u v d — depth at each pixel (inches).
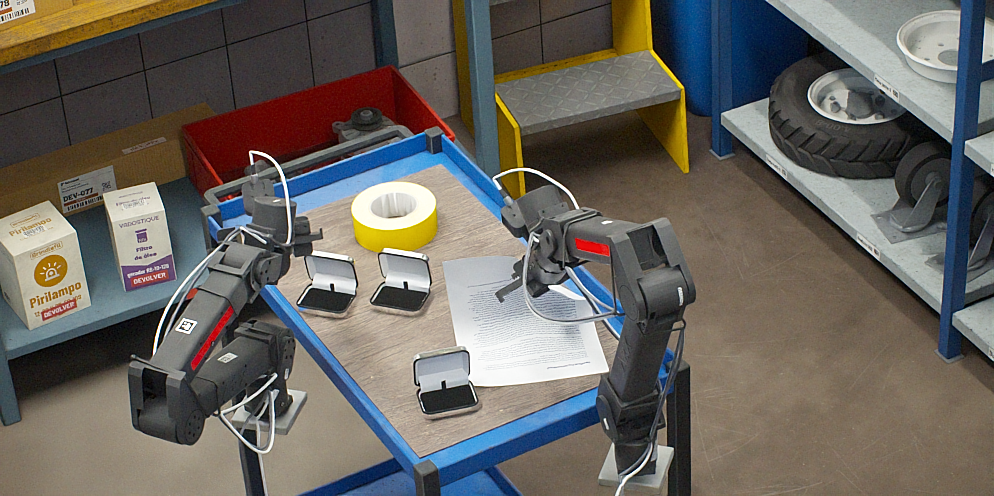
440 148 154.51
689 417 134.27
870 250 189.71
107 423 183.50
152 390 121.78
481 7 184.70
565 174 209.22
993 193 183.21
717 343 187.60
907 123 195.68
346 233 147.29
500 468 176.44
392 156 153.75
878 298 191.30
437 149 154.42
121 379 188.11
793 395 181.57
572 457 177.01
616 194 206.11
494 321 137.59
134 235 182.96
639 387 122.14
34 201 192.86
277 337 129.23
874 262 195.48
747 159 209.57
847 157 195.08
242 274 124.15
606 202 205.16
